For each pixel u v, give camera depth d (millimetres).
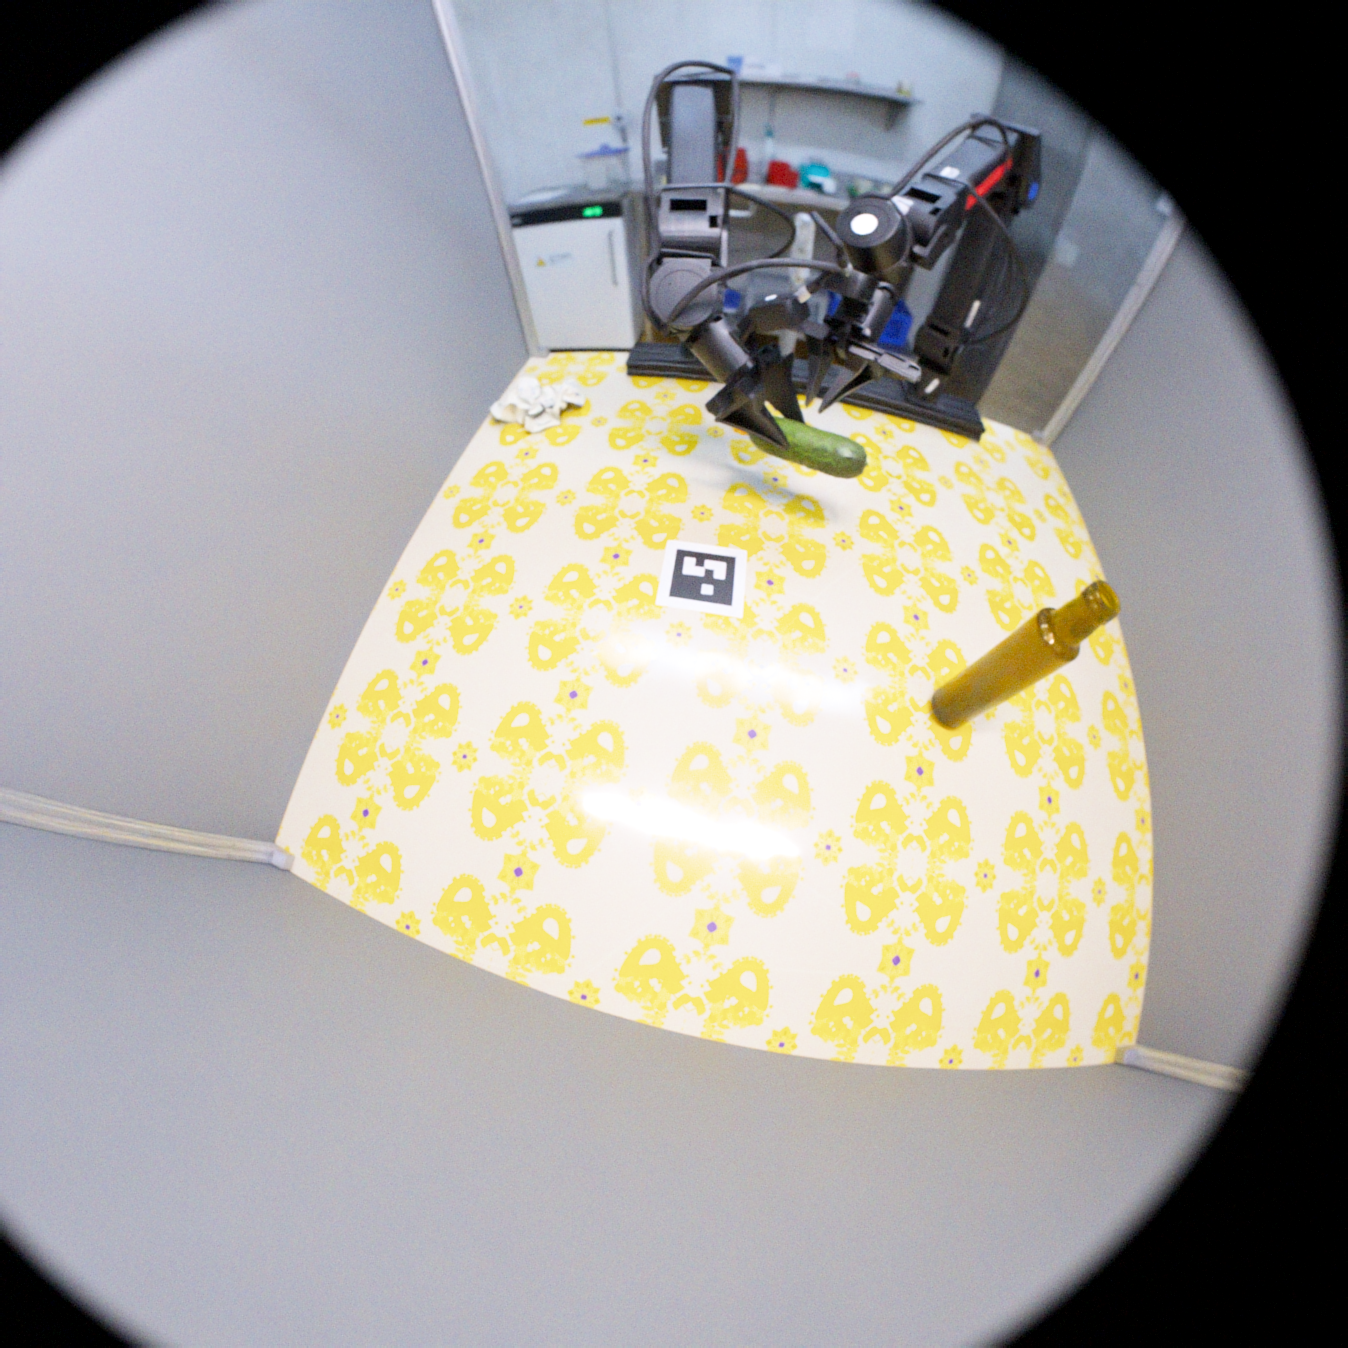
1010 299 817
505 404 669
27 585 166
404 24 161
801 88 753
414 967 309
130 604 248
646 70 864
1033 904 281
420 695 484
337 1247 59
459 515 587
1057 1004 233
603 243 1408
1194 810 202
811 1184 119
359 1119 120
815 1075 246
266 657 398
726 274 244
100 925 145
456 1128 135
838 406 571
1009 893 293
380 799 444
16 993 71
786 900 343
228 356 255
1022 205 185
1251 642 145
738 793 388
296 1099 115
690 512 521
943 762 357
